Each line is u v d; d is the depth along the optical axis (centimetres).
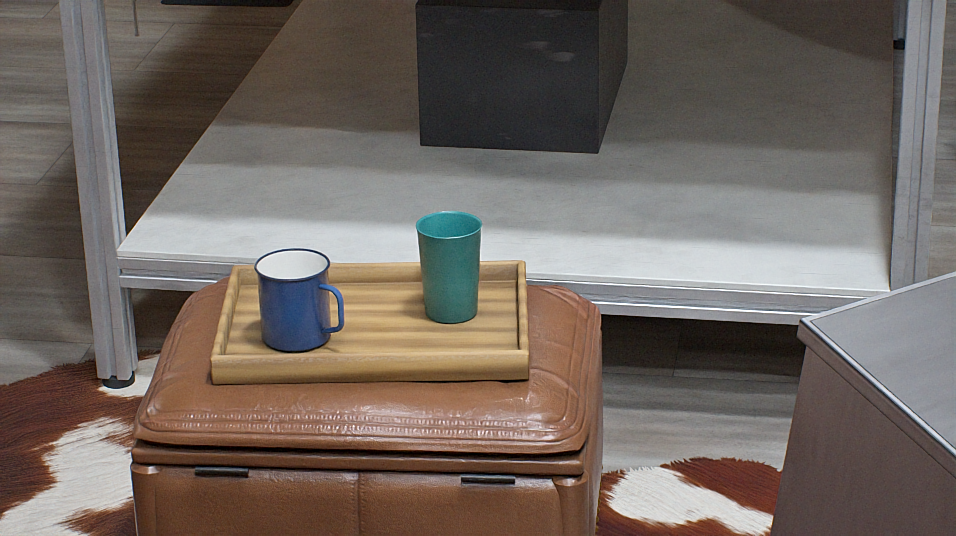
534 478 253.4
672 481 315.1
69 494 315.2
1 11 508.9
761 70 395.9
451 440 251.6
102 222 331.5
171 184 355.0
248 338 266.0
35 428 332.6
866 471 208.0
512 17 355.3
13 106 454.3
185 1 511.1
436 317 268.4
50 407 338.4
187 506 257.6
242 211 344.8
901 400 202.3
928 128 304.3
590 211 342.1
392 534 256.5
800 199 344.6
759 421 330.9
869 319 212.4
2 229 399.3
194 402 255.9
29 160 428.2
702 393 339.0
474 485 253.5
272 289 259.2
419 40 359.5
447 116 364.2
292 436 252.8
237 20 499.6
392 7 431.2
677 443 325.6
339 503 255.6
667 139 367.7
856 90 386.1
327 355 256.3
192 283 333.3
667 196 346.7
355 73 398.8
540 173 355.9
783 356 349.3
